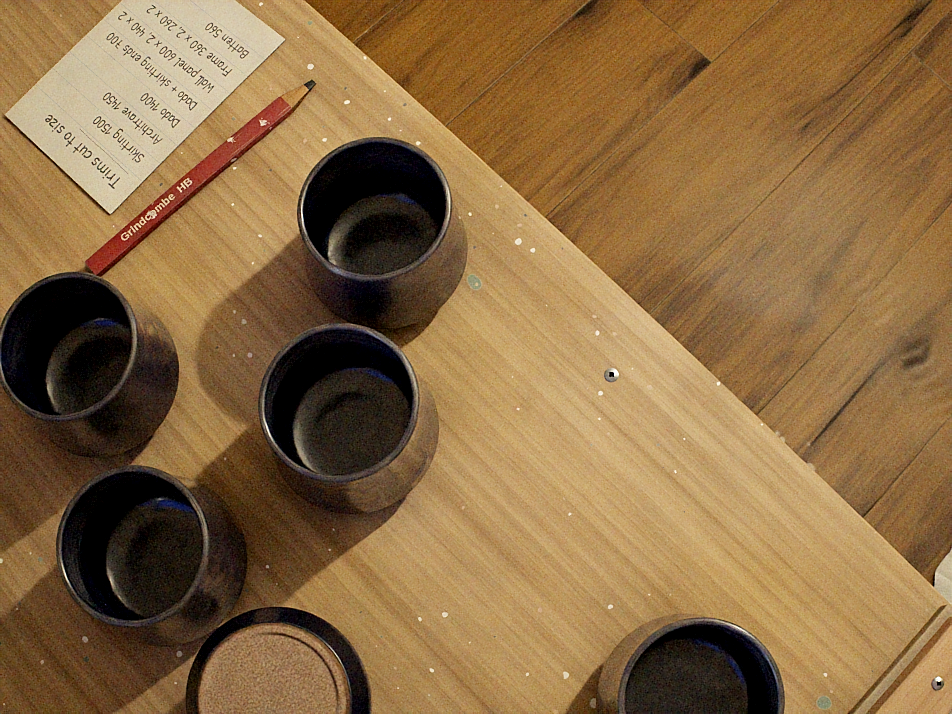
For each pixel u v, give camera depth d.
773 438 0.663
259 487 0.655
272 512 0.651
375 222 0.686
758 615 0.638
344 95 0.716
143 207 0.697
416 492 0.655
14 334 0.610
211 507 0.599
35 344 0.645
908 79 1.679
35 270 0.686
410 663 0.631
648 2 1.706
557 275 0.687
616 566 0.645
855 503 1.521
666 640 0.625
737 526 0.651
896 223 1.621
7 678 0.625
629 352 0.675
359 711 0.558
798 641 0.635
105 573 0.630
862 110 1.665
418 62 1.678
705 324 1.581
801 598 0.641
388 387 0.660
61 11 0.732
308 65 0.721
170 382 0.642
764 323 1.582
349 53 0.723
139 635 0.587
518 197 0.699
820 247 1.610
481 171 0.703
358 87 0.717
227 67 0.719
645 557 0.646
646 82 1.672
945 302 1.592
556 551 0.647
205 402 0.667
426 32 1.690
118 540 0.637
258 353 0.674
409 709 0.625
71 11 0.732
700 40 1.690
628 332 0.678
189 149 0.706
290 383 0.641
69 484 0.654
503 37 1.689
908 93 1.673
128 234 0.685
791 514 0.652
